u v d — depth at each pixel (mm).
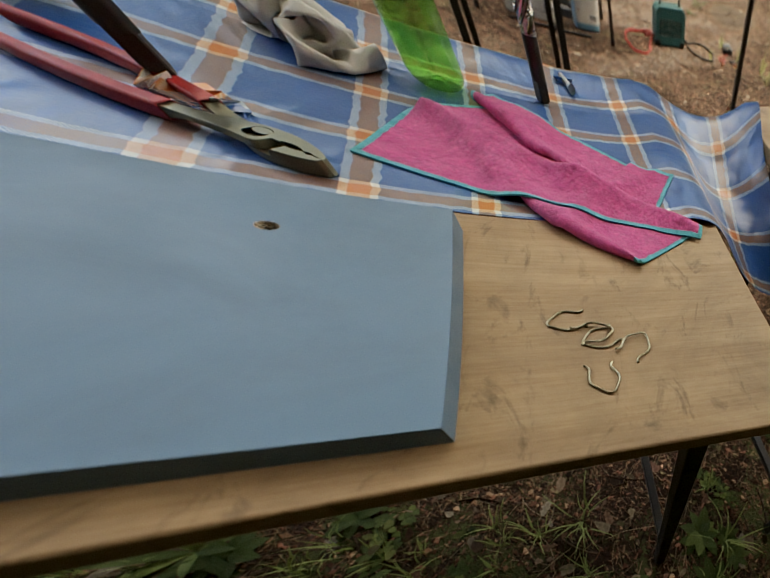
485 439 239
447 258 308
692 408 279
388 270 288
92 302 238
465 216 373
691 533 948
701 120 672
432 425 220
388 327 258
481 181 405
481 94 490
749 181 627
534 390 267
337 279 275
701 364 309
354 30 515
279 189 316
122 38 360
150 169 301
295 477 214
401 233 314
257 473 213
